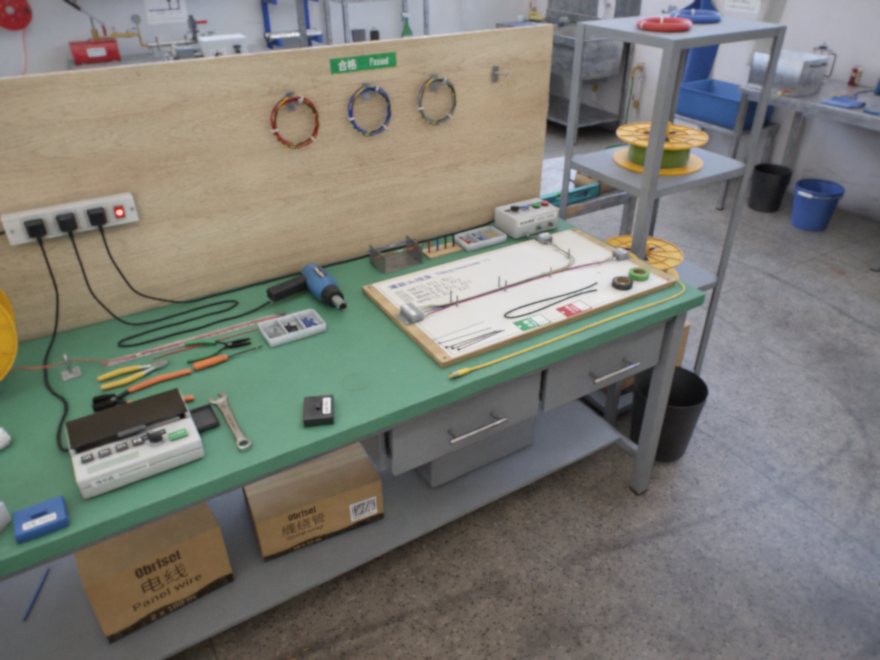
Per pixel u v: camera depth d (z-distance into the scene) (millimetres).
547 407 1803
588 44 5326
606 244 2115
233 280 1898
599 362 1835
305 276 1856
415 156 2027
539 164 2302
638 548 2108
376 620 1896
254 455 1321
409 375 1548
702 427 2602
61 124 1502
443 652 1813
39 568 1834
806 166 4602
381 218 2064
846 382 2848
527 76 2108
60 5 4618
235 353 1609
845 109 3617
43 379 1538
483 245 2129
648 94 5596
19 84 1428
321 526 1880
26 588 1780
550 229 2259
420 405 1473
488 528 2178
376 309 1806
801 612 1914
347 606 1934
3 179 1492
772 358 3003
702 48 4934
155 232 1722
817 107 3715
